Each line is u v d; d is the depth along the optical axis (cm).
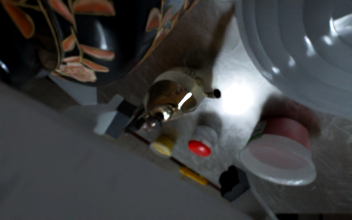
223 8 26.9
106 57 12.0
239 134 45.0
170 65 39.5
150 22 11.1
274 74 22.6
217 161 59.4
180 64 38.1
